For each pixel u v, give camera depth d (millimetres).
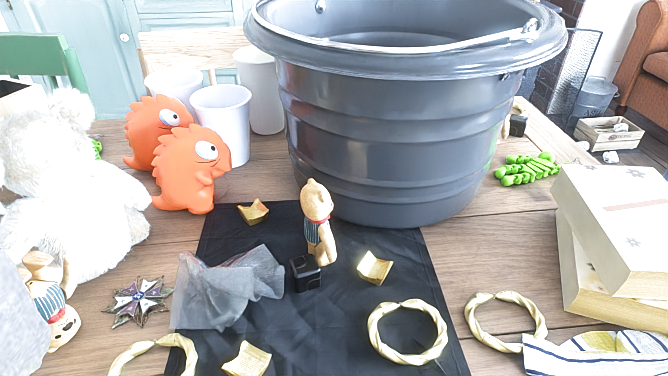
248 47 724
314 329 430
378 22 663
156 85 704
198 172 532
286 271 493
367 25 664
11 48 802
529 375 395
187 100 672
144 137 602
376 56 373
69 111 413
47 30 1758
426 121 429
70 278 407
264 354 392
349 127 450
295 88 471
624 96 2215
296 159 559
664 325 419
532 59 395
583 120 2161
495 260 511
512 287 478
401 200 500
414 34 667
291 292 469
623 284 405
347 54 378
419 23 655
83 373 397
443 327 422
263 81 685
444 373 391
